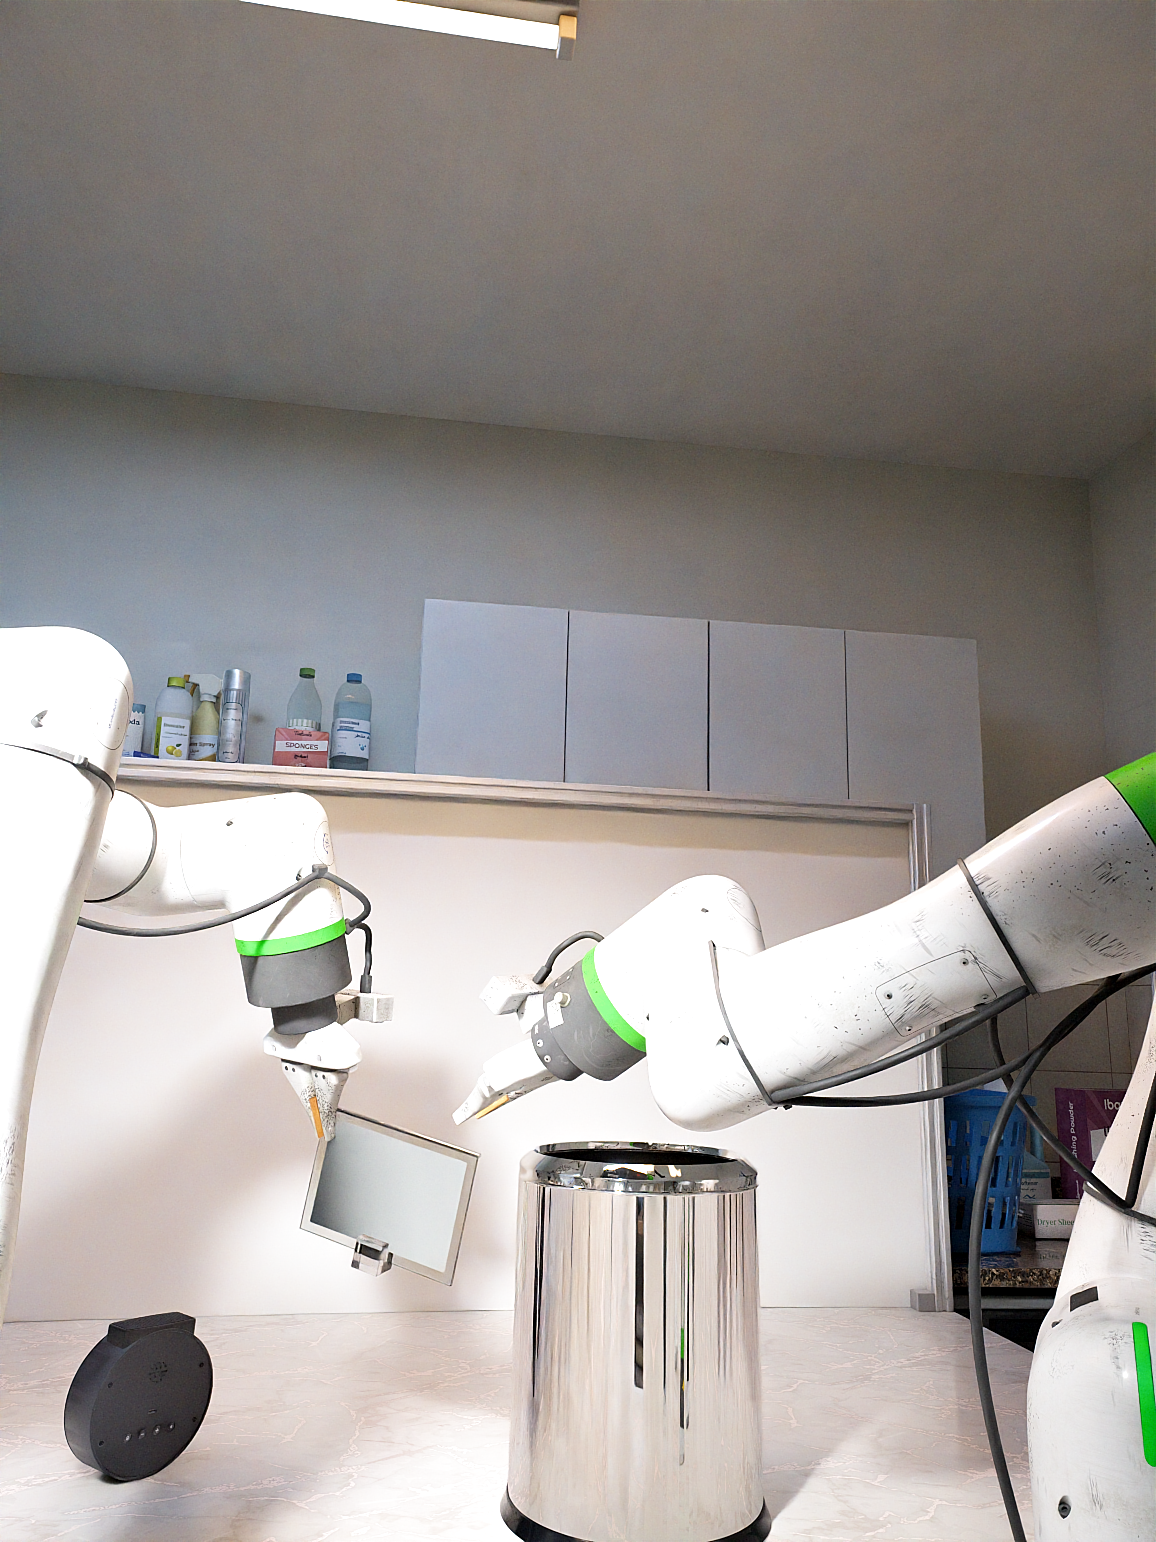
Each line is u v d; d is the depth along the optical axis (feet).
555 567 9.136
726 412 9.041
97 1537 3.251
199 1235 5.624
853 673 8.134
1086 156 6.386
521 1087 3.314
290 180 6.695
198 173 6.669
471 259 7.321
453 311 7.855
